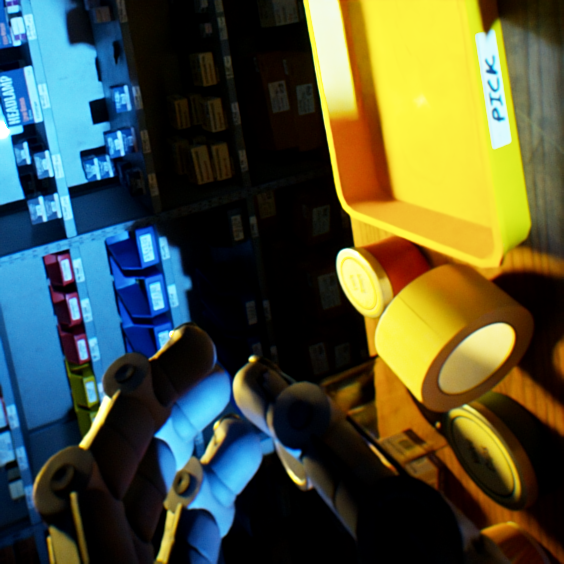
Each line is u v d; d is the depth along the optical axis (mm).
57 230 1854
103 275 2254
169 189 2061
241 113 2183
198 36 2013
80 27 2162
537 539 497
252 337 1992
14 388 1869
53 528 120
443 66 485
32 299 2183
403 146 553
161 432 154
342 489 126
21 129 2127
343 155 600
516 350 461
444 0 470
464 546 104
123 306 2039
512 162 429
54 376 2228
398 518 112
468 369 476
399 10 521
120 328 2289
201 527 148
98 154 2215
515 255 459
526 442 459
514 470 453
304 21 1983
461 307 429
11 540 1763
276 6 1948
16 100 1724
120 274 2117
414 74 519
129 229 1799
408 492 115
